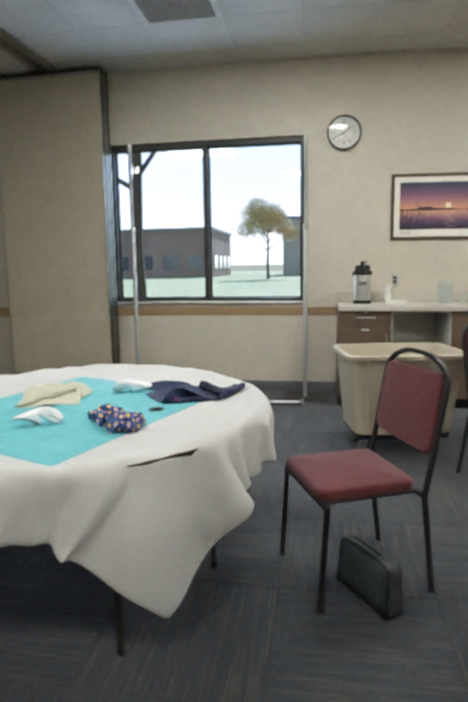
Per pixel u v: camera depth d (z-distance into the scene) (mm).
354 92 4868
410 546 2383
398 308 4508
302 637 1806
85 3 3787
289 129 5013
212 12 3955
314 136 4987
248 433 1754
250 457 1790
